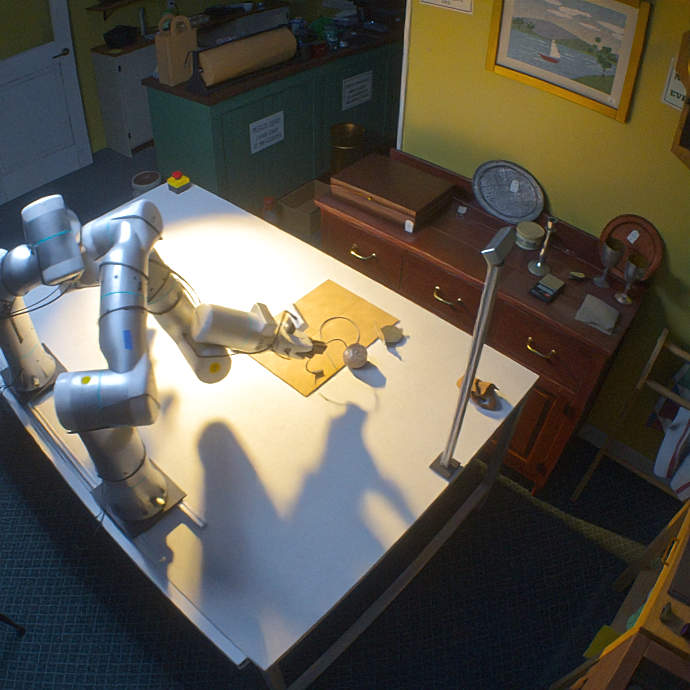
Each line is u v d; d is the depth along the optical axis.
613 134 1.720
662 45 1.422
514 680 1.764
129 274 1.176
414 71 2.108
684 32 1.279
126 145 4.283
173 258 2.103
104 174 4.173
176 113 3.088
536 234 1.975
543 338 1.852
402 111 2.244
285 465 1.498
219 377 1.471
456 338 1.835
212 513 1.390
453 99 2.070
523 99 1.877
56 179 4.156
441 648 1.870
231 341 1.440
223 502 1.414
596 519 2.229
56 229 1.131
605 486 2.343
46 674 1.696
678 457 1.797
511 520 2.245
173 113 3.107
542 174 1.999
